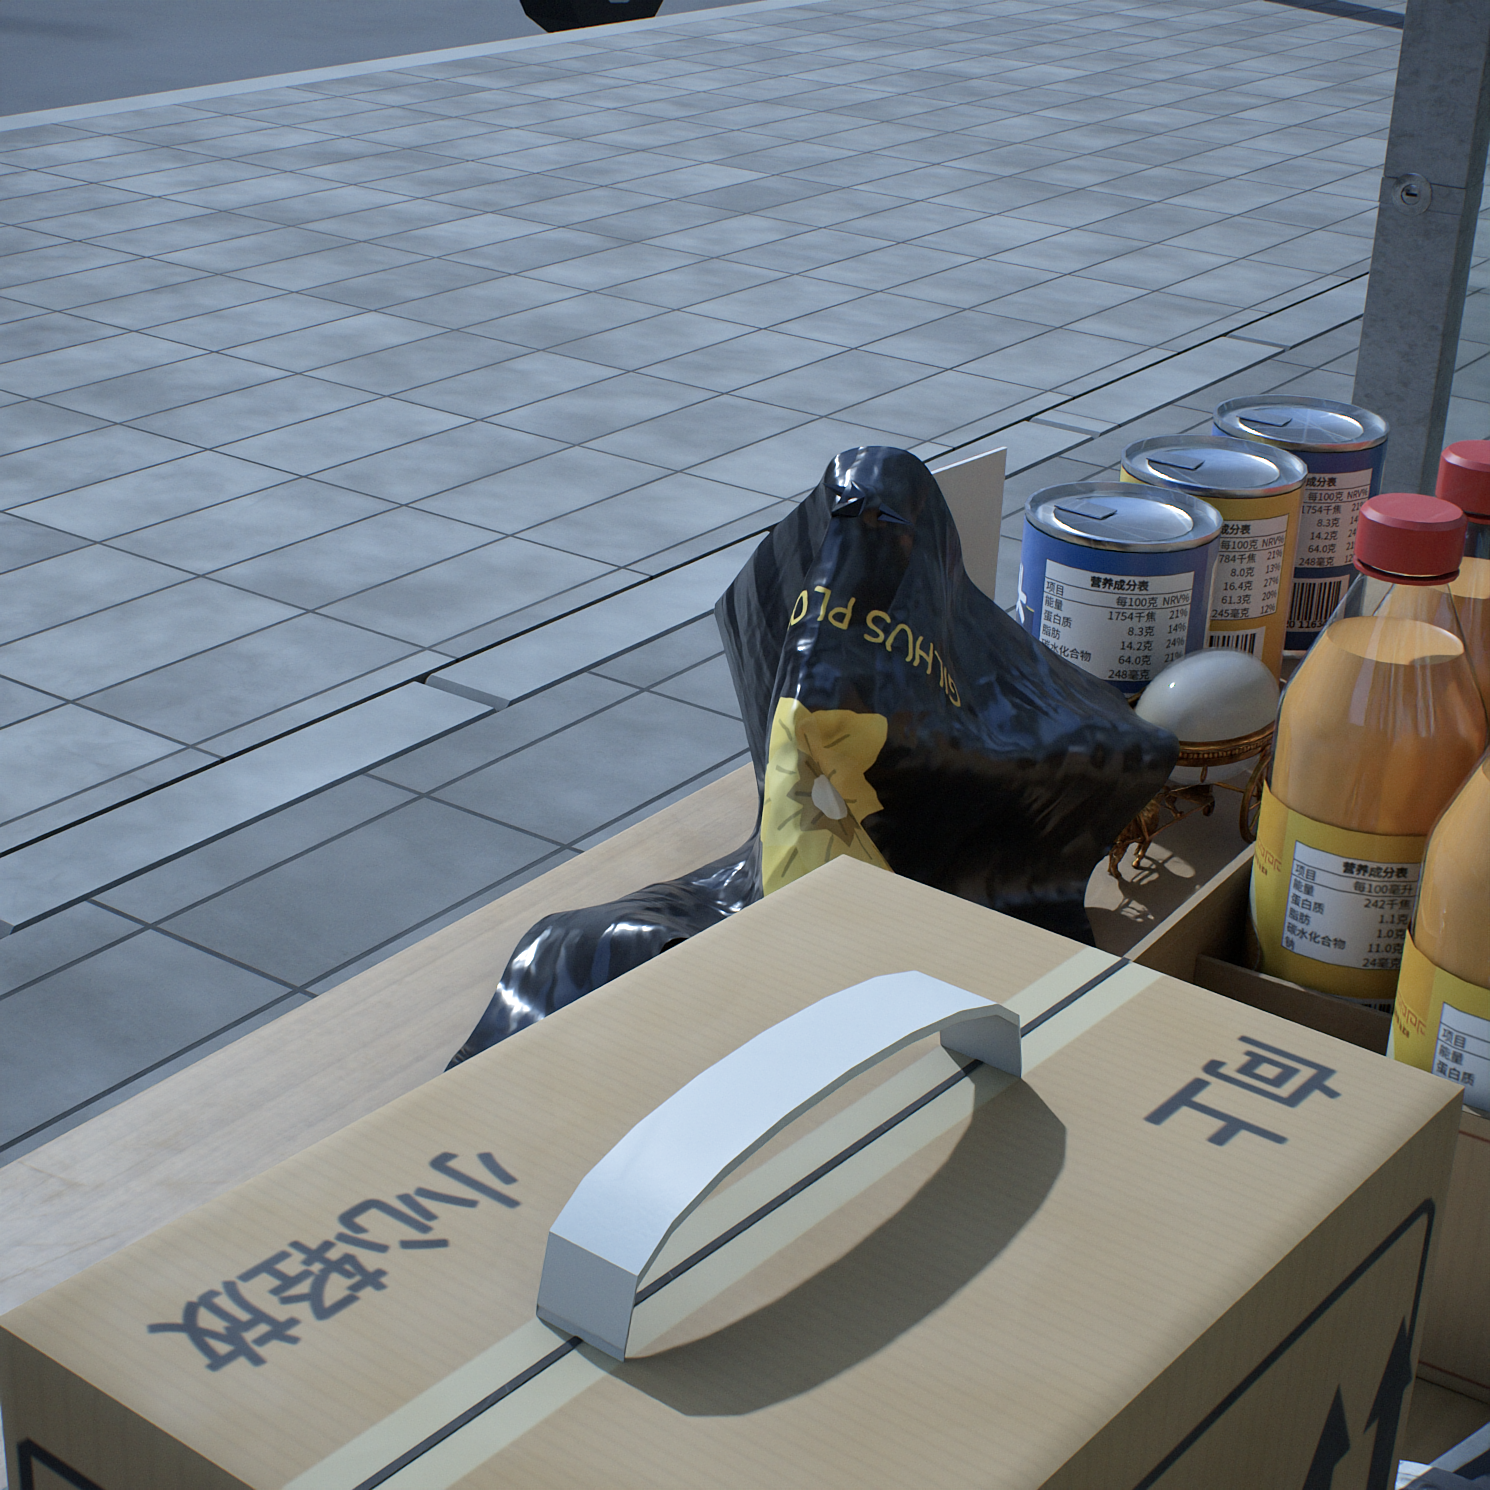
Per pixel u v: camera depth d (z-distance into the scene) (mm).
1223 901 839
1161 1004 447
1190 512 1131
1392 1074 429
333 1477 326
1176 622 1098
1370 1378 428
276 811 2781
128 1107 848
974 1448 336
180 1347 349
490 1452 331
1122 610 1089
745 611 1040
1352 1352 417
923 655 949
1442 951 712
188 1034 2337
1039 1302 366
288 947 2495
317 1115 848
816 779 911
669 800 2840
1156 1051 432
